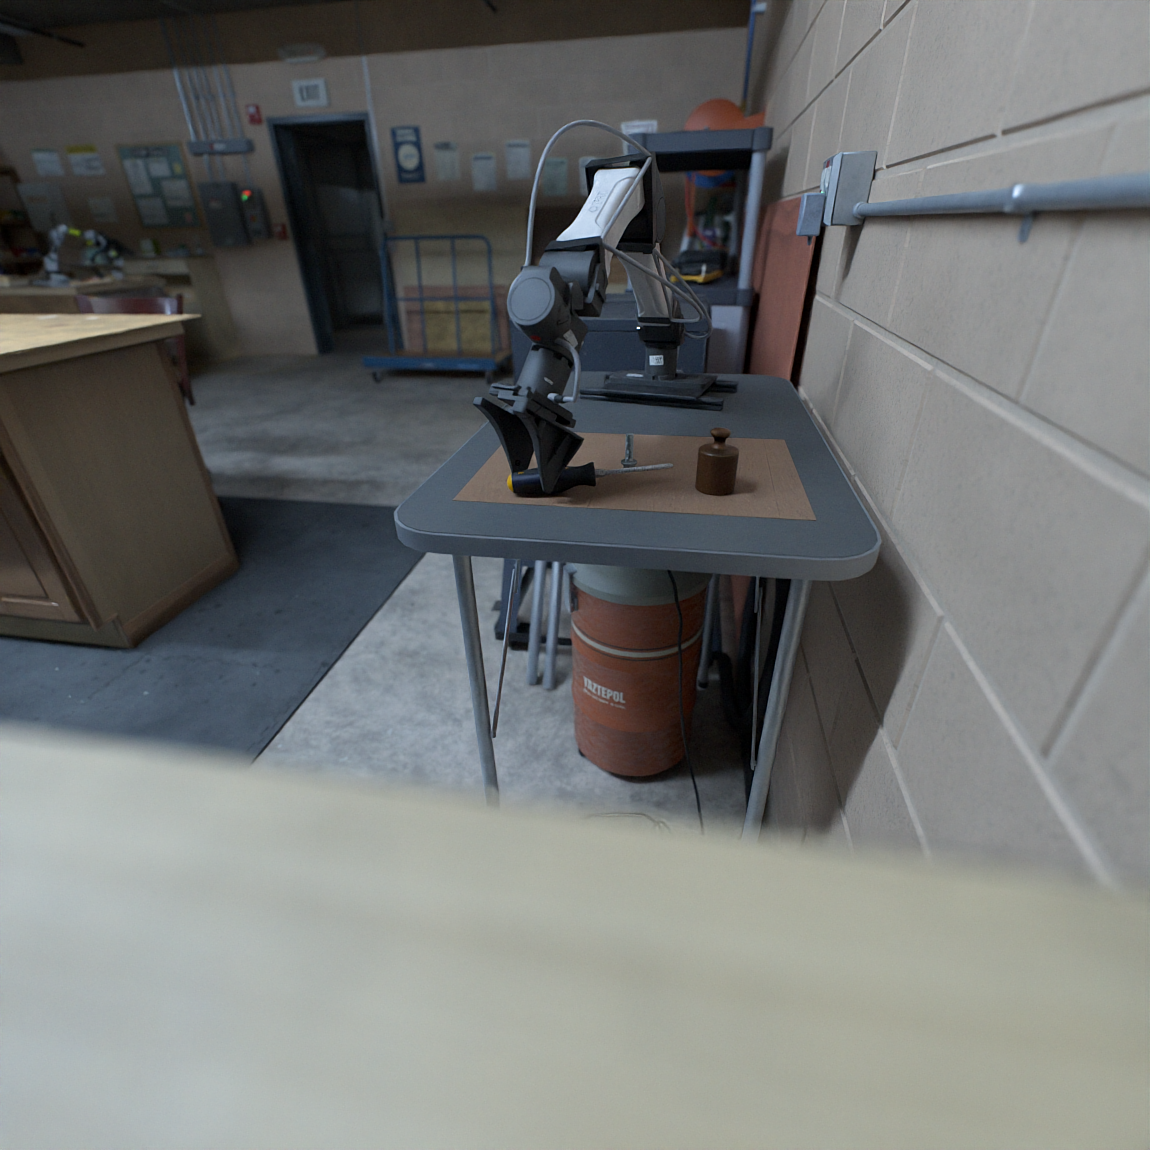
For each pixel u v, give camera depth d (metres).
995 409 0.537
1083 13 0.449
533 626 1.743
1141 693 0.347
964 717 0.548
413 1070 0.092
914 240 0.762
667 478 0.829
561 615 2.078
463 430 3.999
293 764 1.520
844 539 0.662
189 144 5.624
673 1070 0.092
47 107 5.780
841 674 0.938
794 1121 0.086
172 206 6.018
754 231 2.016
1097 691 0.382
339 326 8.072
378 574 2.331
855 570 0.637
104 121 5.753
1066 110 0.461
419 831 0.129
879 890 0.115
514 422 0.773
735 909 0.113
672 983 0.102
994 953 0.105
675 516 0.723
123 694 1.751
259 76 5.340
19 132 5.938
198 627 2.042
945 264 0.662
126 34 5.361
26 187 6.046
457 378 5.386
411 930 0.111
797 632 0.771
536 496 0.783
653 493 0.784
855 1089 0.089
